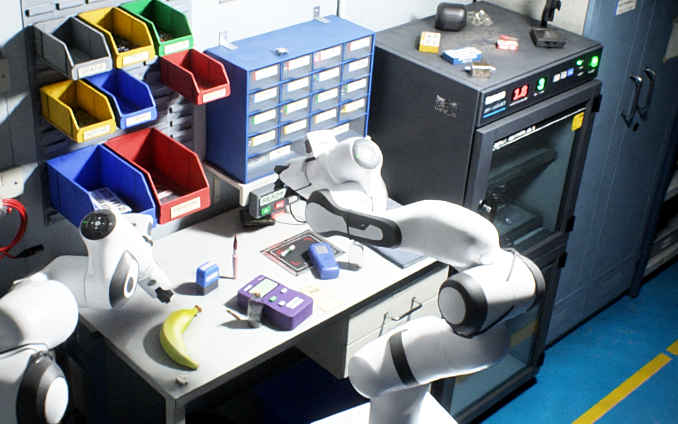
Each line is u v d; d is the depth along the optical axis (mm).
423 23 2969
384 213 1885
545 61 2761
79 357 2347
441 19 2899
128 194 2384
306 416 2943
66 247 2502
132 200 2378
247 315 2407
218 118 2600
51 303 1525
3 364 1424
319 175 2079
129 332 2325
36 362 1428
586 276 3720
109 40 2157
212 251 2639
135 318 2372
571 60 2810
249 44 2586
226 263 2594
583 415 3482
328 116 2730
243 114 2510
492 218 2732
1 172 2260
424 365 1894
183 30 2299
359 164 1979
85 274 1773
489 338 1781
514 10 3137
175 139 2604
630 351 3811
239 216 2801
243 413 3144
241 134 2545
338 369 2615
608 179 3497
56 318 1521
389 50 2766
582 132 3009
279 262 2607
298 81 2586
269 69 2493
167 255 2611
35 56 2211
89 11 2248
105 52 2150
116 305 1787
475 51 2735
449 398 3117
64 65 2115
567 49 2850
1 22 2118
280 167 2213
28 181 2337
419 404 2061
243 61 2486
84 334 2672
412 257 2640
